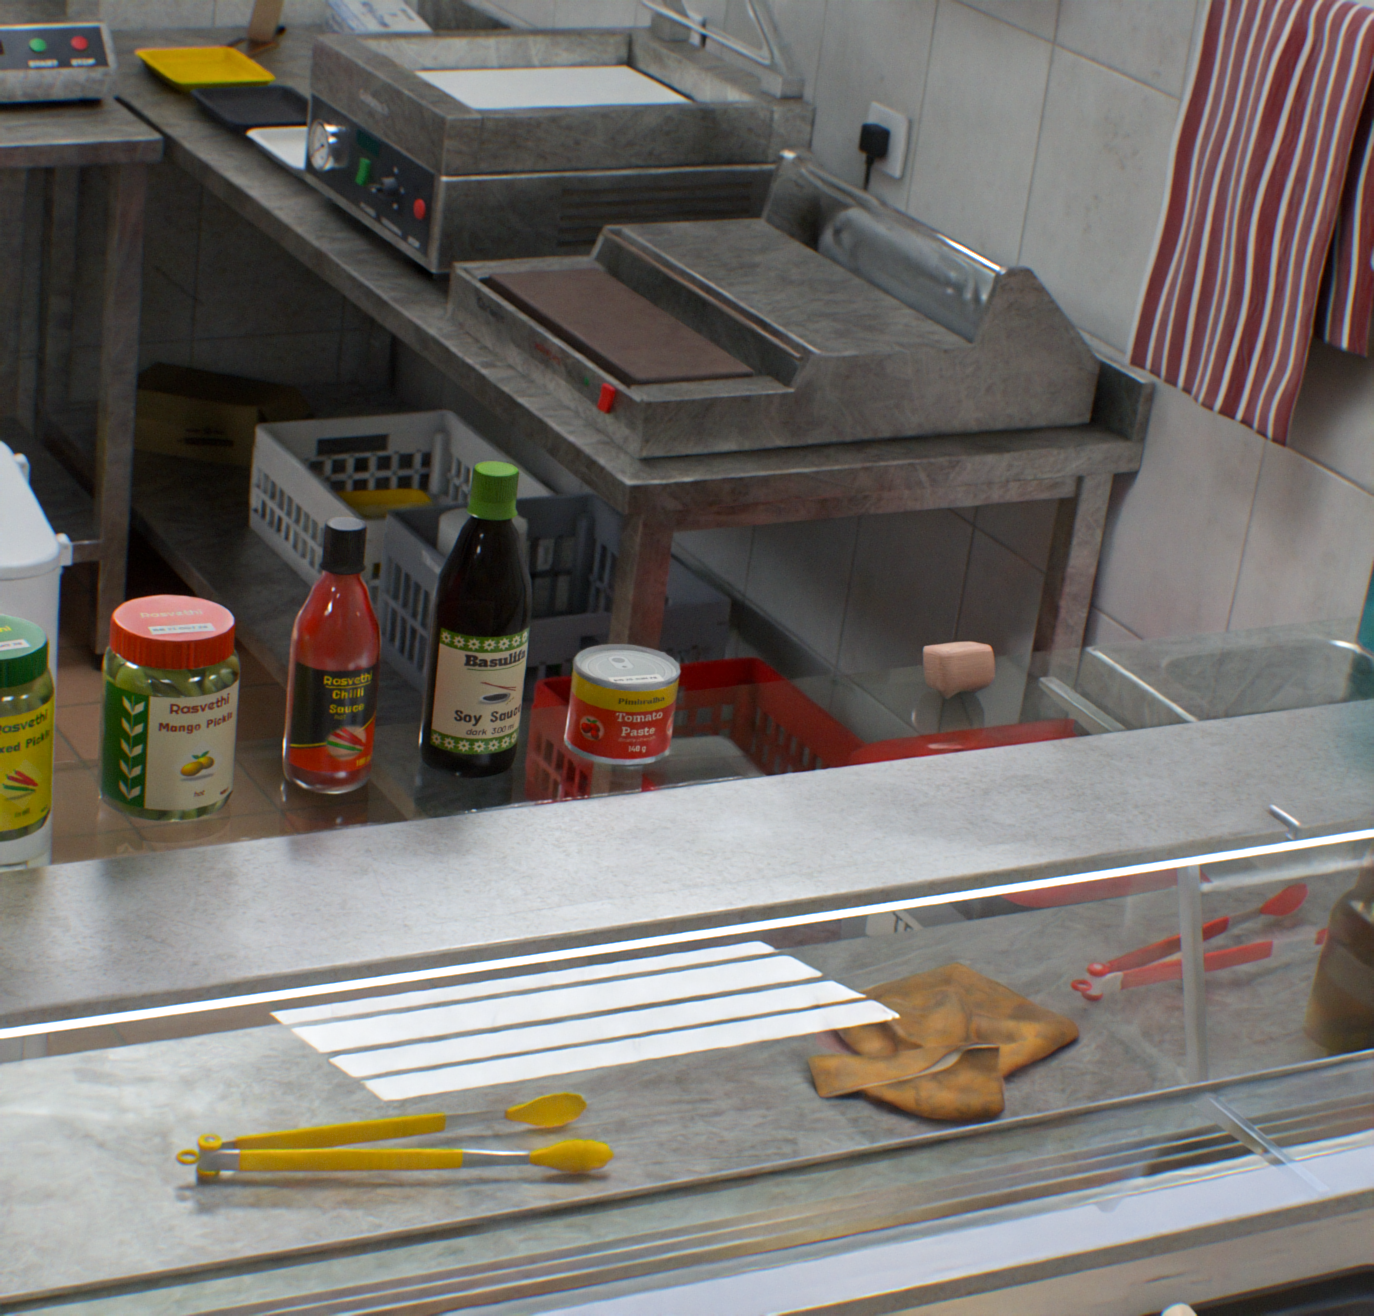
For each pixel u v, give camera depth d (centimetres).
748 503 359.1
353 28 500.4
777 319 371.0
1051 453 373.6
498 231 406.0
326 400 550.2
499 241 406.7
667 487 353.6
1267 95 335.1
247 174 444.9
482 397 380.3
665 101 429.9
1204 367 352.1
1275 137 335.8
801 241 410.1
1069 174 385.1
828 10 427.0
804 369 360.4
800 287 382.7
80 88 467.4
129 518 502.5
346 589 199.6
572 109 404.1
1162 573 379.3
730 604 470.0
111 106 471.2
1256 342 344.5
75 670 497.7
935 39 406.0
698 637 434.0
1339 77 326.5
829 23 427.2
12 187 511.6
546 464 516.2
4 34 463.3
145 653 194.4
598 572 465.7
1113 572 387.7
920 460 366.3
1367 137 328.6
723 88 424.7
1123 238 377.5
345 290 411.6
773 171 418.7
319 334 554.6
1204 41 345.4
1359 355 336.4
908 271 390.5
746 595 465.6
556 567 467.3
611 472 354.4
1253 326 344.3
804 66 434.0
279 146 457.6
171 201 531.7
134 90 480.4
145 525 496.3
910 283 389.5
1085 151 381.7
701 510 359.1
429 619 443.0
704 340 372.6
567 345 369.6
